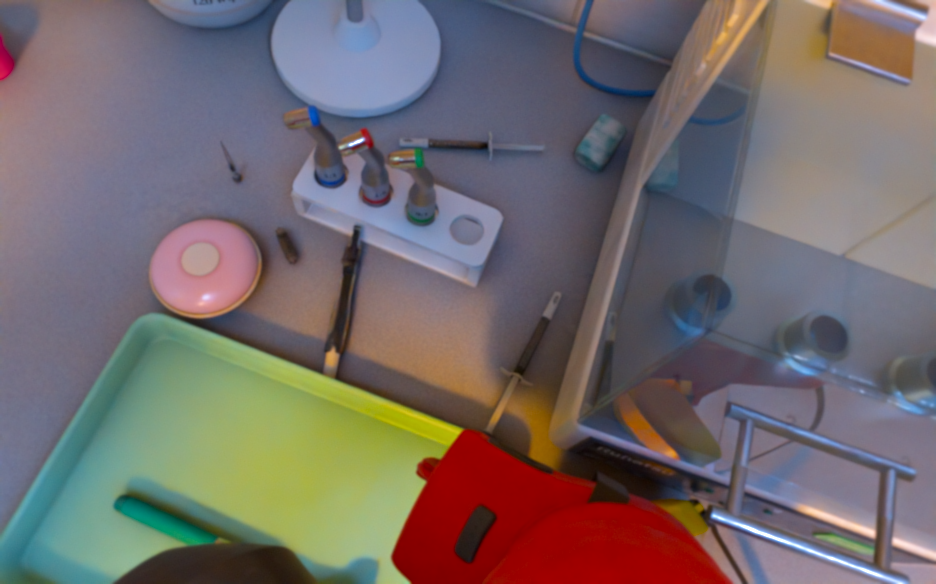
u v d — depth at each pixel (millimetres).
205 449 422
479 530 245
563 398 423
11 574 376
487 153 536
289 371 431
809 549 320
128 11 544
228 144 509
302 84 521
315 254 484
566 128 555
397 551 260
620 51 595
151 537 399
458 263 460
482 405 457
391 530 417
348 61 528
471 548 244
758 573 437
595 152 529
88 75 517
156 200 484
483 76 565
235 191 495
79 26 533
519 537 224
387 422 442
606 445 379
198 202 488
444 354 467
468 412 454
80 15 537
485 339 475
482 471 255
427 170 414
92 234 468
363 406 439
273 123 521
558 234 515
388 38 541
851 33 265
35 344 435
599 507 217
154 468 414
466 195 518
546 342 480
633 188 447
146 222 477
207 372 440
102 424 419
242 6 532
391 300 478
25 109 499
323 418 438
